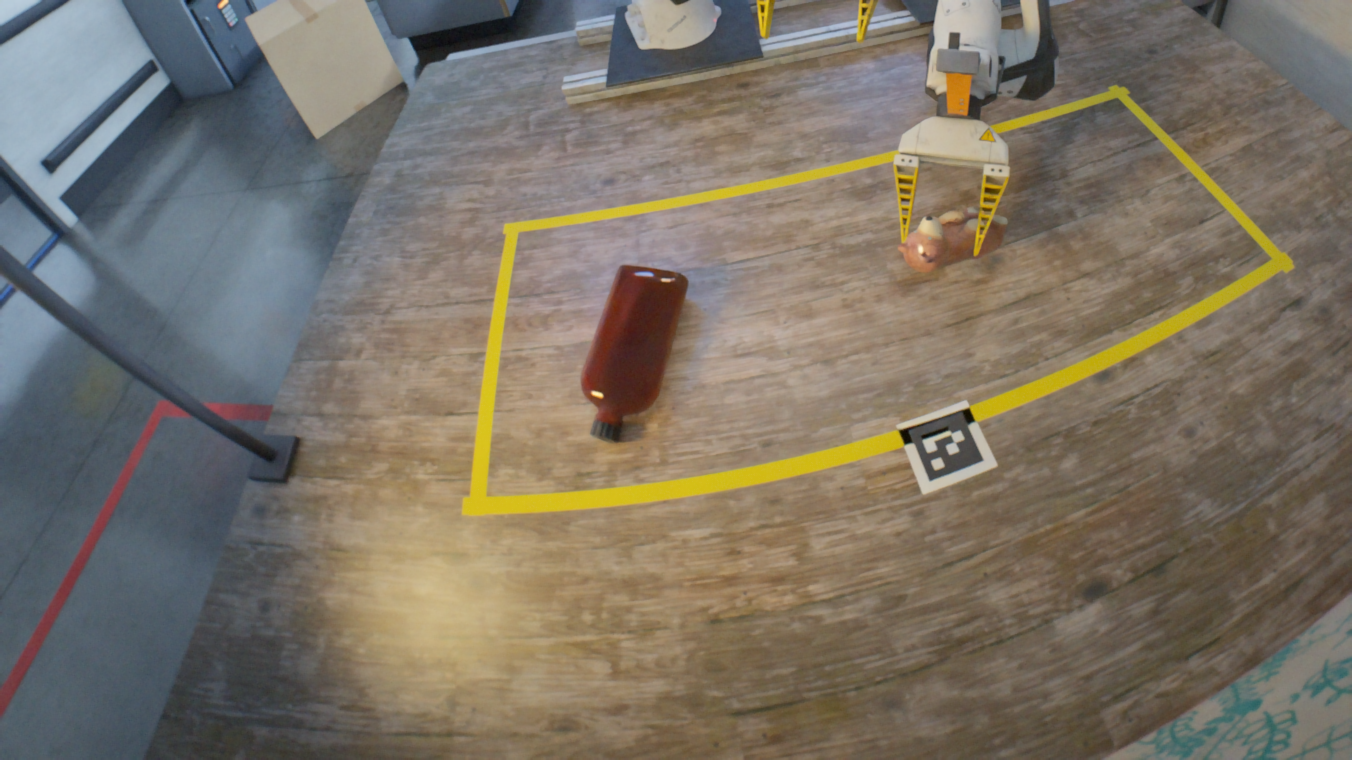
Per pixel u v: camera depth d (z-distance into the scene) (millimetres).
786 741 250
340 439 452
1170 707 230
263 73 2507
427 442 470
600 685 283
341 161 1884
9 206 1163
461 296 655
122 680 387
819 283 673
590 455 481
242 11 2548
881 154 862
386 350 568
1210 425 436
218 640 237
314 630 272
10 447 656
